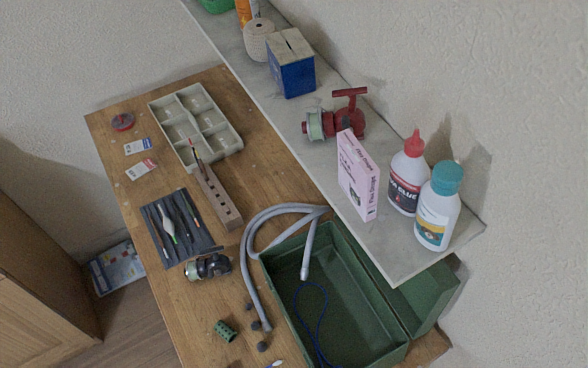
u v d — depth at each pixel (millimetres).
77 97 1570
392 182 710
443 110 696
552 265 633
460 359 1092
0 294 1380
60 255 1902
